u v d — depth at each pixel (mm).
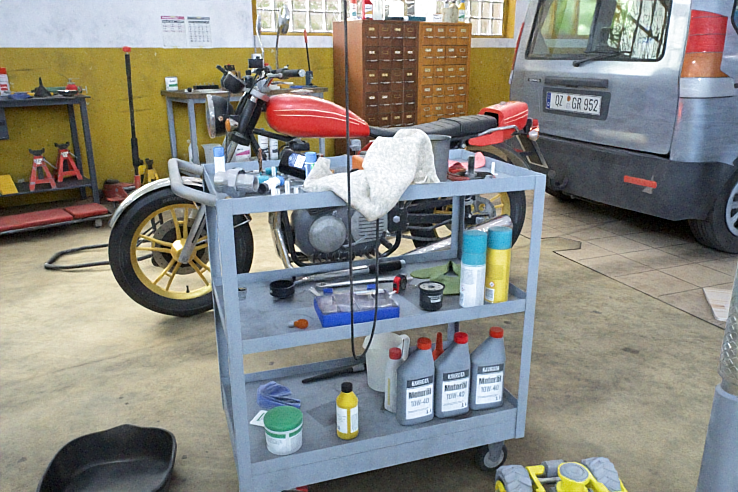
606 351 2514
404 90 6369
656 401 2155
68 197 5153
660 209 3474
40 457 1870
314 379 1903
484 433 1695
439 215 3027
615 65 3606
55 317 2856
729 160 3347
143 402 2161
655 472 1793
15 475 1791
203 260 2894
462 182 1447
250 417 1721
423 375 1646
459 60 6701
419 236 3105
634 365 2401
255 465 1485
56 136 4988
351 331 1410
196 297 2834
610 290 3151
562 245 3879
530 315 1624
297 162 1564
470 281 1591
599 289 3164
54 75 4874
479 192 1470
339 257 2955
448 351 1686
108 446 1836
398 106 6347
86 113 4587
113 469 1807
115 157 5303
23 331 2714
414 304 1651
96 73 5054
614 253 3719
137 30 5163
